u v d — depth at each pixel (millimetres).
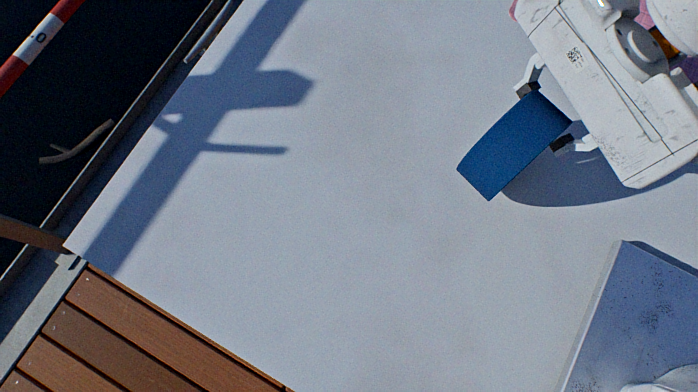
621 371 440
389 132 532
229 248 494
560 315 472
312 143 528
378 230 499
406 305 476
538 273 485
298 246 494
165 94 1413
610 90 376
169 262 490
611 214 503
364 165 520
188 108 542
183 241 496
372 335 467
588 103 394
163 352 1197
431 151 525
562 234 497
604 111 385
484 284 482
